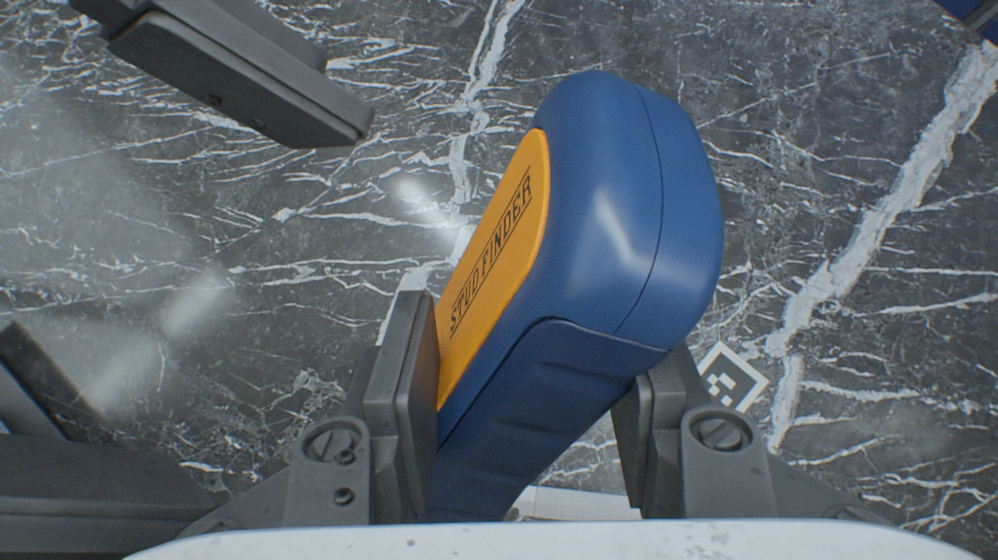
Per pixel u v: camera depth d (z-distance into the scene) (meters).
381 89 0.489
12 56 0.516
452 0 0.497
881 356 0.431
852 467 0.421
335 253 0.470
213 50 0.092
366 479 0.089
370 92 0.489
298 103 0.102
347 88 0.491
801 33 0.473
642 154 0.095
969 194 0.445
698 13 0.481
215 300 0.470
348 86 0.491
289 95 0.101
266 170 0.484
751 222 0.452
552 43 0.485
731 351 0.438
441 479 0.138
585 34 0.485
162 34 0.090
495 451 0.126
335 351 0.458
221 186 0.485
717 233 0.094
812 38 0.472
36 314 0.478
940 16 0.468
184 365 0.463
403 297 0.130
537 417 0.115
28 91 0.509
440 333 0.152
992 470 0.415
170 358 0.465
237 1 0.100
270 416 0.453
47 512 0.085
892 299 0.437
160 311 0.472
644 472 0.109
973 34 0.464
